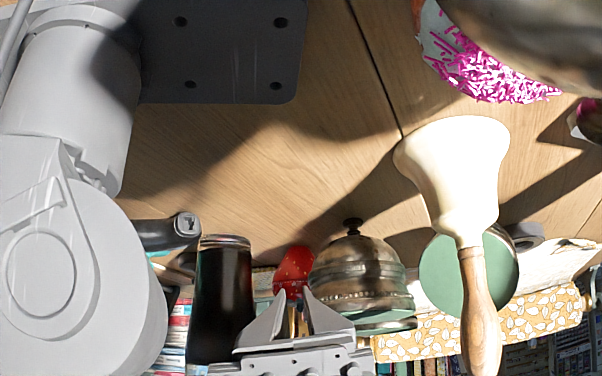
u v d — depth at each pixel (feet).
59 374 0.265
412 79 0.669
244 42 0.533
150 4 0.455
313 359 0.584
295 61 0.573
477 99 0.511
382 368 9.471
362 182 1.024
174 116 0.739
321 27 0.561
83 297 0.282
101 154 0.421
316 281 1.112
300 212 1.190
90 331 0.293
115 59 0.463
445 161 0.786
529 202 1.210
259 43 0.536
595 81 0.168
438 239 1.181
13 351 0.257
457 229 0.780
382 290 1.027
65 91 0.395
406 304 1.035
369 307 0.990
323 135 0.822
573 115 0.739
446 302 1.221
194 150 0.854
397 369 9.786
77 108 0.401
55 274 0.288
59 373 0.265
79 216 0.325
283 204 1.132
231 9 0.478
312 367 0.585
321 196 1.092
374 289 1.026
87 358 0.282
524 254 1.857
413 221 1.301
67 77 0.402
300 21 0.504
